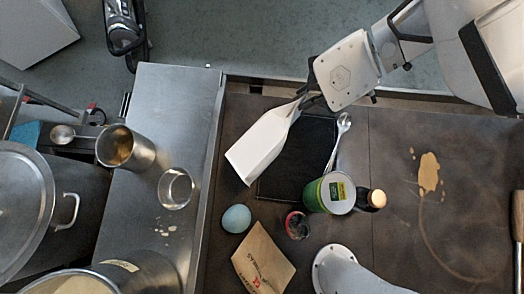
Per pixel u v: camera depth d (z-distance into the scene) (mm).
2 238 599
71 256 754
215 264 491
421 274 494
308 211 519
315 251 500
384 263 497
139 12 1434
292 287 483
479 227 518
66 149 986
